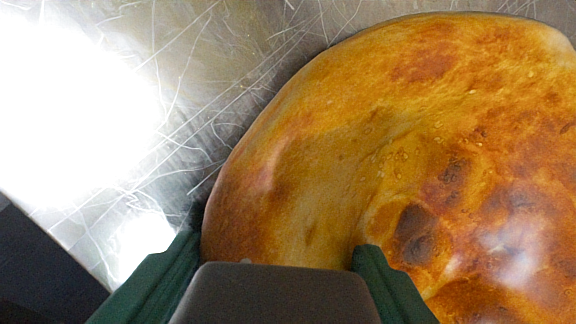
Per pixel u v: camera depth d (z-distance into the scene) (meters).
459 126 0.157
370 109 0.130
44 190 0.149
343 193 0.147
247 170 0.130
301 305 0.054
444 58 0.129
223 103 0.156
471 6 0.172
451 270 0.192
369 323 0.051
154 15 0.141
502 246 0.180
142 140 0.152
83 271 0.777
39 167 0.147
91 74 0.142
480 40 0.132
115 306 0.100
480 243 0.183
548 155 0.163
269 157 0.127
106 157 0.151
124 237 0.162
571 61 0.152
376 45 0.128
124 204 0.158
